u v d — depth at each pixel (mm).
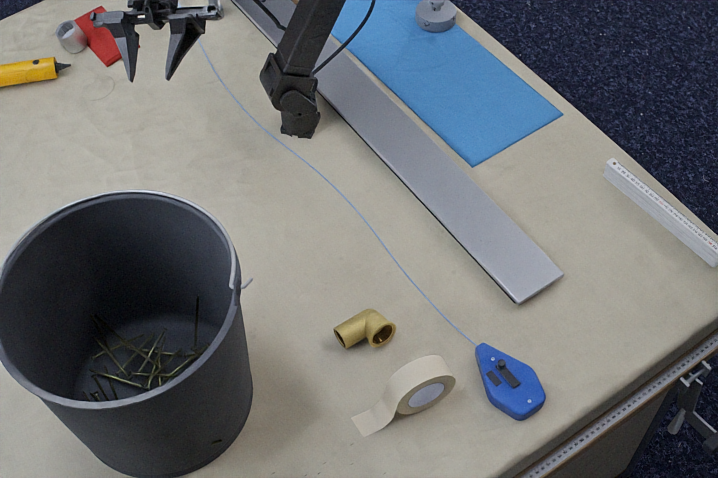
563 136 1489
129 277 1223
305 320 1301
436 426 1196
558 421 1192
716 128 2595
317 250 1373
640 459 2010
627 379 1225
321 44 1369
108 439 1034
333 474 1162
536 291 1291
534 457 1198
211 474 1168
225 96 1575
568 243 1361
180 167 1482
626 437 1634
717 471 1981
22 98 1598
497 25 2888
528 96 1543
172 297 1265
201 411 1049
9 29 1717
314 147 1496
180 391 981
